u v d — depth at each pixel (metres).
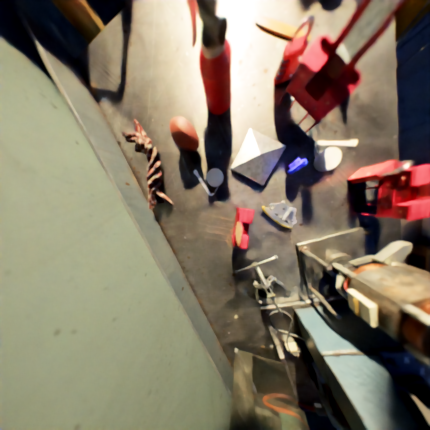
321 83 0.163
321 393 0.310
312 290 0.289
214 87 0.177
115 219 0.233
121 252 0.222
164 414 0.198
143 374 0.189
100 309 0.167
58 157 0.180
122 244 0.229
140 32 0.216
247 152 0.226
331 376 0.209
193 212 0.297
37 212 0.143
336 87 0.148
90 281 0.167
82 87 0.237
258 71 0.206
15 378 0.100
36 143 0.162
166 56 0.220
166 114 0.246
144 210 0.286
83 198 0.193
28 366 0.107
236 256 0.313
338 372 0.196
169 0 0.198
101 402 0.139
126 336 0.185
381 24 0.108
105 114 0.264
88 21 0.227
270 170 0.235
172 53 0.217
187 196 0.288
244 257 0.311
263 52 0.199
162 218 0.315
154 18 0.208
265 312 0.333
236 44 0.201
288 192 0.252
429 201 0.166
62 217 0.162
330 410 0.285
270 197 0.260
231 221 0.289
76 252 0.163
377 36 0.113
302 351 0.356
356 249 0.254
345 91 0.148
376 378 0.178
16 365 0.102
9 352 0.102
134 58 0.228
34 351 0.112
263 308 0.336
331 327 0.252
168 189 0.290
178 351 0.269
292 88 0.178
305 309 0.304
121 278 0.207
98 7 0.464
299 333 0.338
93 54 0.236
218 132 0.241
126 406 0.158
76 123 0.225
